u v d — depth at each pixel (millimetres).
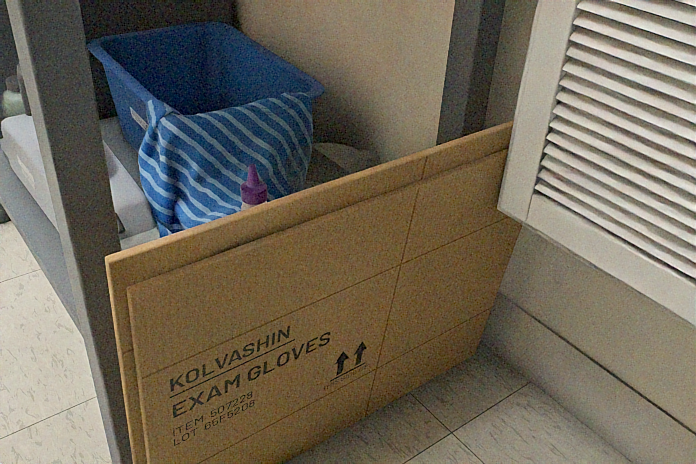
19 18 462
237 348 616
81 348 951
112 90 1086
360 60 1032
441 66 897
